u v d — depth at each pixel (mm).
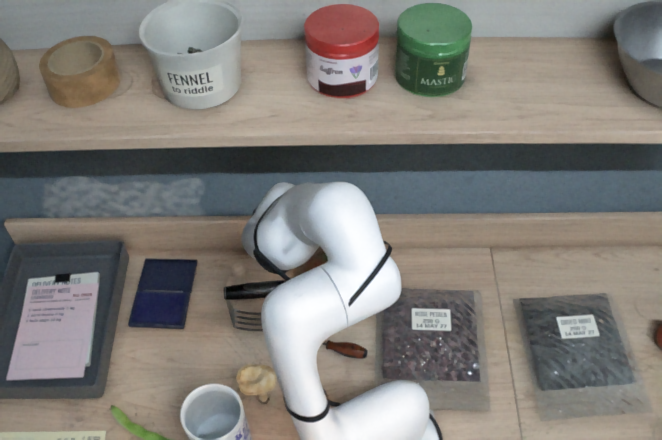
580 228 1356
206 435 1158
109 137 920
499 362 1238
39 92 991
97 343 1288
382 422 864
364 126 914
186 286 1370
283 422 1179
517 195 1319
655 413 1158
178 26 963
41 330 1294
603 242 1388
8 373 1235
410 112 929
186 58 860
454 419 1171
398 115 926
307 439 838
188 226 1372
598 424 1151
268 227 906
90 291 1350
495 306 1316
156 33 939
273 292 793
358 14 928
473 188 1307
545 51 1010
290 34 1051
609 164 1249
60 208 1371
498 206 1344
